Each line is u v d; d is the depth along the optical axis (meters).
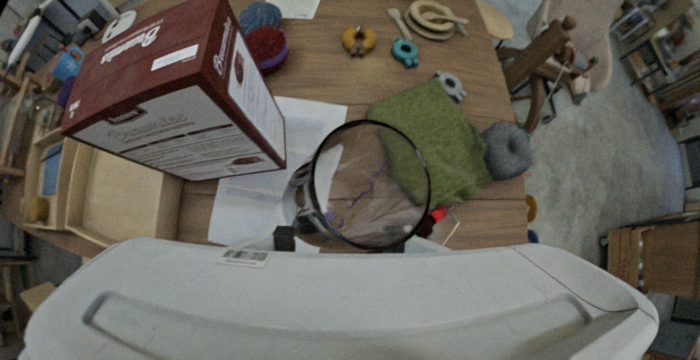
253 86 0.232
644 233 0.917
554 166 1.262
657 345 0.774
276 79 0.424
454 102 0.441
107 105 0.111
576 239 1.194
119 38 0.122
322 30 0.451
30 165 0.282
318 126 0.413
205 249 0.073
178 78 0.118
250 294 0.054
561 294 0.051
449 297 0.056
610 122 1.425
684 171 1.601
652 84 1.884
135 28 0.124
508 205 0.414
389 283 0.063
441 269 0.070
